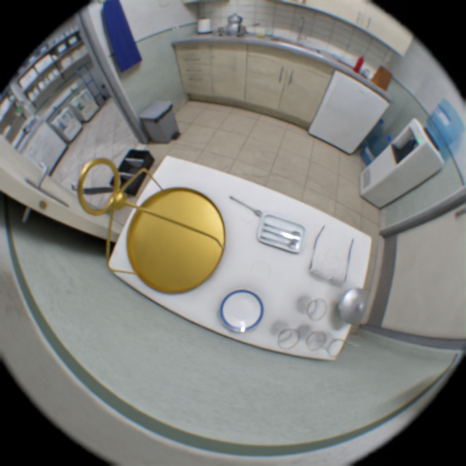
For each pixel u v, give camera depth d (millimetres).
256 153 1413
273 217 456
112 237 519
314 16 404
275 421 104
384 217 1173
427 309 398
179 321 383
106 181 1368
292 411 126
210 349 297
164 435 50
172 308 395
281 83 1080
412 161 603
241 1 439
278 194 483
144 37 548
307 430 75
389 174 859
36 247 198
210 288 412
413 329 442
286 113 1393
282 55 792
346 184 1337
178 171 508
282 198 479
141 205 460
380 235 1190
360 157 1451
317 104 1122
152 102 1203
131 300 351
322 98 1035
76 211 355
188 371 189
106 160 155
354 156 1449
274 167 1371
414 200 763
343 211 1259
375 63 549
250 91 1294
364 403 101
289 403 149
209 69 1140
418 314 463
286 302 399
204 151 1423
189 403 116
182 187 471
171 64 1052
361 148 1498
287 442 57
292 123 1541
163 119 1187
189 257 431
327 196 1297
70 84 1046
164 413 84
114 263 426
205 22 698
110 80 648
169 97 1369
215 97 1561
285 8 427
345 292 399
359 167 1407
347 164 1409
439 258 432
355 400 123
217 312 394
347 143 1303
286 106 1310
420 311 456
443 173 391
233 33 726
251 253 436
